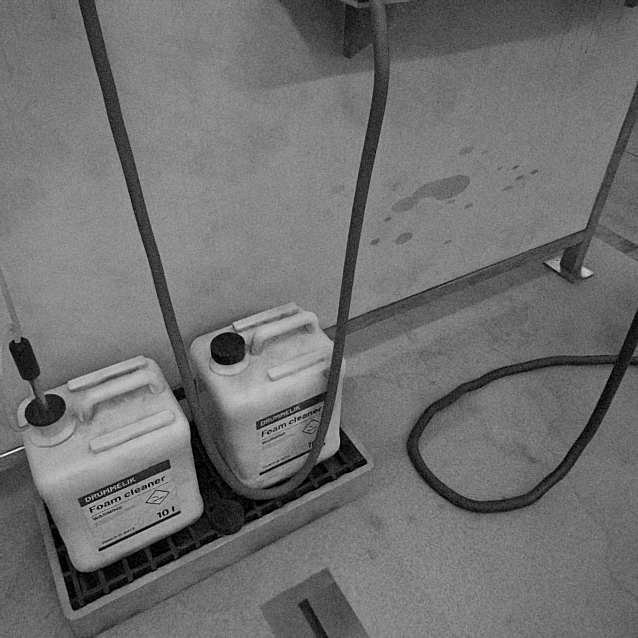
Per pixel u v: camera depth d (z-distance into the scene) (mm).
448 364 1519
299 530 1167
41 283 951
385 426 1365
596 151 1527
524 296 1734
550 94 1315
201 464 1184
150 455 907
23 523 1170
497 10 1109
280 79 963
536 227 1583
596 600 1072
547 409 1410
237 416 966
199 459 1277
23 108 796
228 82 921
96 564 990
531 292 1749
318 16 936
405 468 1279
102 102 843
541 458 1304
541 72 1261
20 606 1050
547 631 1031
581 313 1680
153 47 836
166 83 874
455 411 1402
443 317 1658
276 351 1041
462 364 1520
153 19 816
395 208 1268
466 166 1308
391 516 1193
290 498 1135
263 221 1108
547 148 1417
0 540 1142
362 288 1361
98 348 1079
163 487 969
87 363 1086
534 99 1298
